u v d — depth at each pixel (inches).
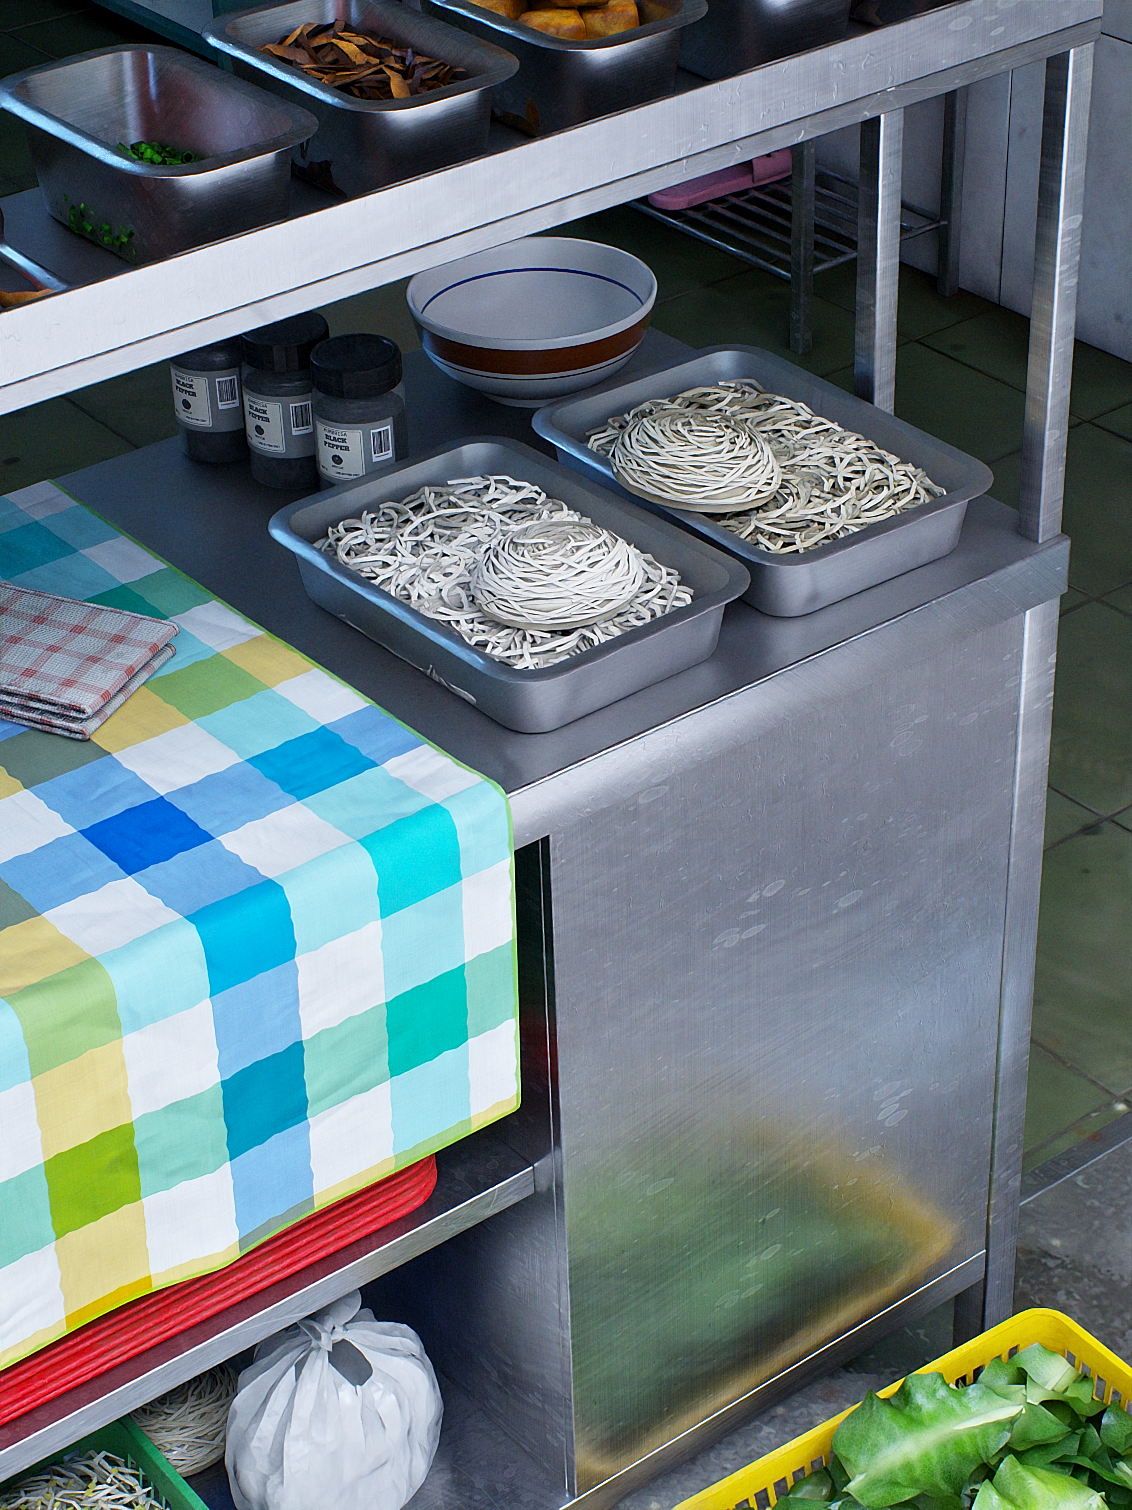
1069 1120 101.40
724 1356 81.06
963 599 73.39
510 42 62.03
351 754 67.85
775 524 73.01
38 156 59.37
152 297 55.23
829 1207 81.20
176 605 73.65
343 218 57.18
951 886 78.50
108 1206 63.73
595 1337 77.09
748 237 153.24
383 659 71.29
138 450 80.64
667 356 84.41
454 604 70.50
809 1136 79.24
